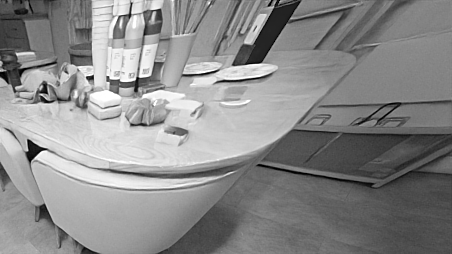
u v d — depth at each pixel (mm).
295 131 1361
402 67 1170
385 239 1053
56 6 2395
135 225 411
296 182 1411
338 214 1183
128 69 518
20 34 2548
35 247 1158
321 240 1069
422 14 1101
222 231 1154
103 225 441
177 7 490
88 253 1102
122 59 517
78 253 972
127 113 432
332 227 1123
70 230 601
